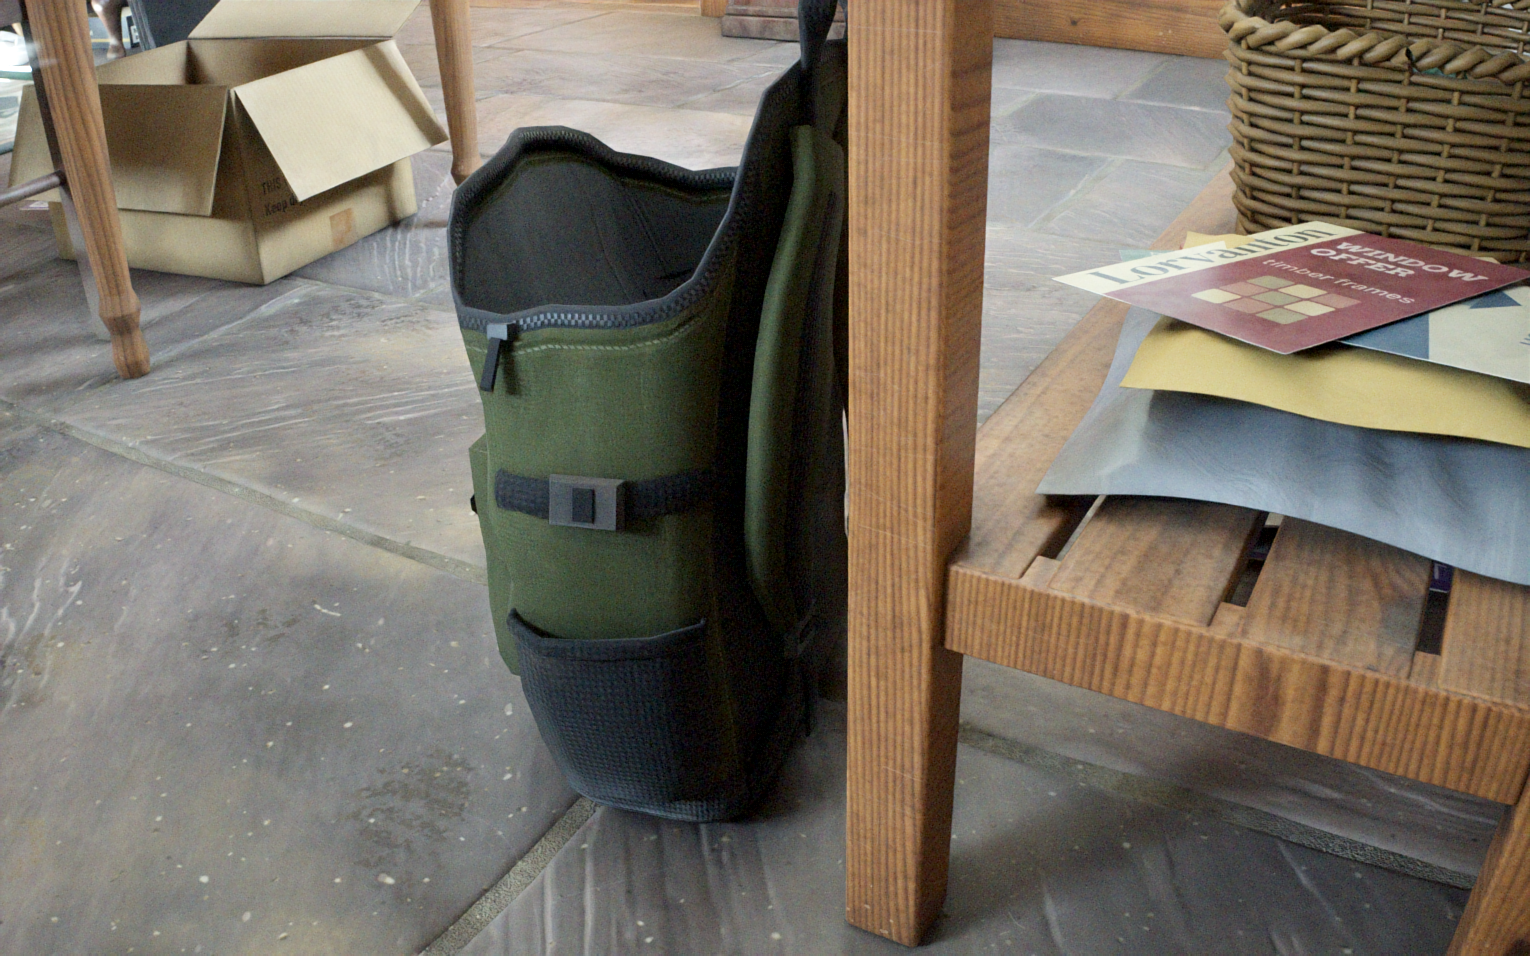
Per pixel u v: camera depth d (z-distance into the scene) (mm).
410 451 1174
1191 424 575
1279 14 1036
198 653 902
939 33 440
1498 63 712
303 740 815
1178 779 763
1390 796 738
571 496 595
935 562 541
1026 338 1372
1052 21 2937
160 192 1518
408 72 1728
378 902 690
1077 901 683
